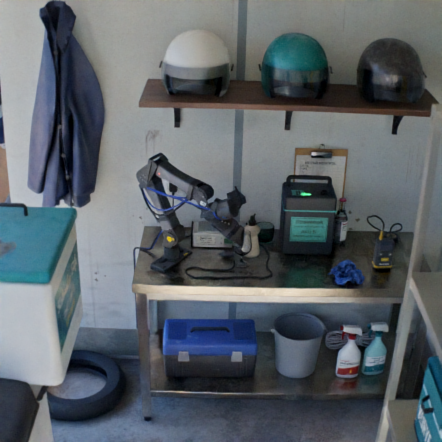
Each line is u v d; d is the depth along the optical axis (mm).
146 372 2968
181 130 3015
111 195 3148
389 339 3380
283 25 2815
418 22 2797
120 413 3134
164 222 2841
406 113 2627
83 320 3440
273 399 3030
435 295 1954
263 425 3089
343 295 2777
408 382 2991
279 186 3124
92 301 3391
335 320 3429
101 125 2979
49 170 2954
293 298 2811
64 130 2867
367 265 2931
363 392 3024
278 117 2987
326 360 3231
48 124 2823
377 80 2617
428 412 1949
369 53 2651
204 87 2805
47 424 2119
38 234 2129
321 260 2962
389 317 3381
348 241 3117
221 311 3408
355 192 3134
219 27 2822
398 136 3017
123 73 2907
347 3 2771
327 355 3266
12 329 2016
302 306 3394
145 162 3079
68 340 2205
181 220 3199
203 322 3176
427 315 1865
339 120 2990
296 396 3022
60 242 2093
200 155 3064
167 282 2781
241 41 2845
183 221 3201
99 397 3089
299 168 3077
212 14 2798
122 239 3243
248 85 2846
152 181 2796
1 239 2094
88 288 3359
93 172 3018
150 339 3352
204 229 3027
